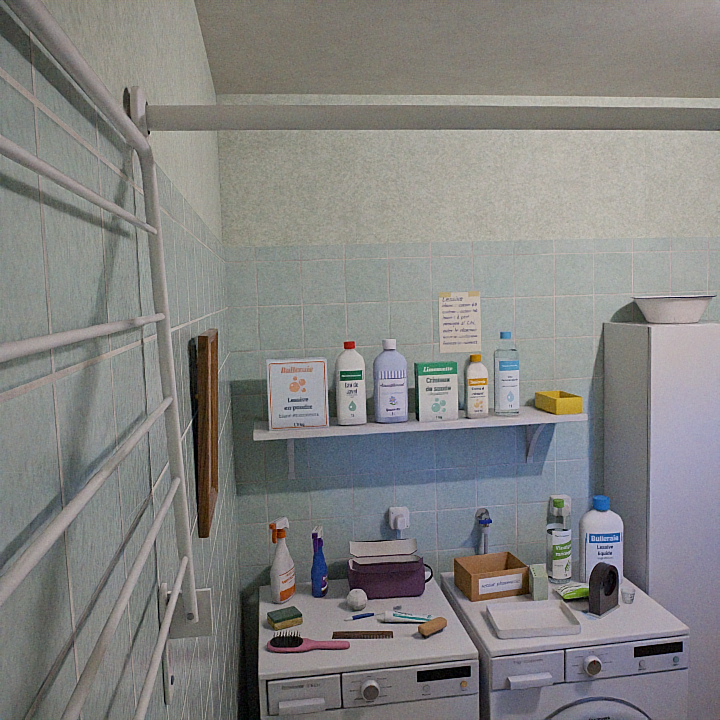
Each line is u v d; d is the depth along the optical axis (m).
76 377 0.437
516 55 2.010
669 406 2.264
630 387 2.376
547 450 2.563
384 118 0.717
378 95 2.376
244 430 2.409
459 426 2.279
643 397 2.296
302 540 2.470
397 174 2.408
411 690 1.902
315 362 2.232
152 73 0.867
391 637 2.009
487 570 2.389
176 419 0.693
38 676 0.340
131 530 0.586
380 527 2.504
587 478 2.595
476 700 1.935
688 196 2.557
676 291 2.577
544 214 2.490
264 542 2.452
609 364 2.515
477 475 2.536
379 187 2.403
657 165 2.531
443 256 2.448
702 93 2.468
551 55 2.017
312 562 2.482
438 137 2.415
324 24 1.730
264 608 2.229
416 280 2.443
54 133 0.411
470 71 2.149
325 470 2.459
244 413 2.403
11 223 0.333
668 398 2.261
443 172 2.428
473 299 2.474
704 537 2.323
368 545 2.412
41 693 0.343
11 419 0.322
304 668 1.863
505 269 2.482
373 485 2.487
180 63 1.212
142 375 0.674
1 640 0.296
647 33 1.854
